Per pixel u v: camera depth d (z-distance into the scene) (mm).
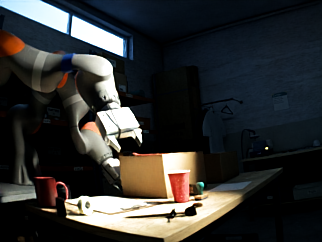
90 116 2292
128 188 1019
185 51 4538
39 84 750
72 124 1100
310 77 3605
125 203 815
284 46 3861
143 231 487
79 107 1138
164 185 941
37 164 1152
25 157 1094
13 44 704
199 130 3412
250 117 3837
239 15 4079
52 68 758
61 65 767
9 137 1090
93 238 551
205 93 4215
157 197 945
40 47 2430
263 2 3762
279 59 3851
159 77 4133
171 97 3968
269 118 3720
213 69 4251
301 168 3363
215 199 836
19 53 712
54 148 2145
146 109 3950
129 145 3380
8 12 2074
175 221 573
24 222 1660
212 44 4357
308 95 3563
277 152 3557
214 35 4379
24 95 2133
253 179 1246
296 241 1942
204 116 3588
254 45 4059
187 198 833
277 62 3854
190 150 3657
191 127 3732
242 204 929
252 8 3905
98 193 2094
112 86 836
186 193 835
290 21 3903
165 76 4093
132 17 3737
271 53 3921
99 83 804
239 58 4113
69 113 1125
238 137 3840
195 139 3351
